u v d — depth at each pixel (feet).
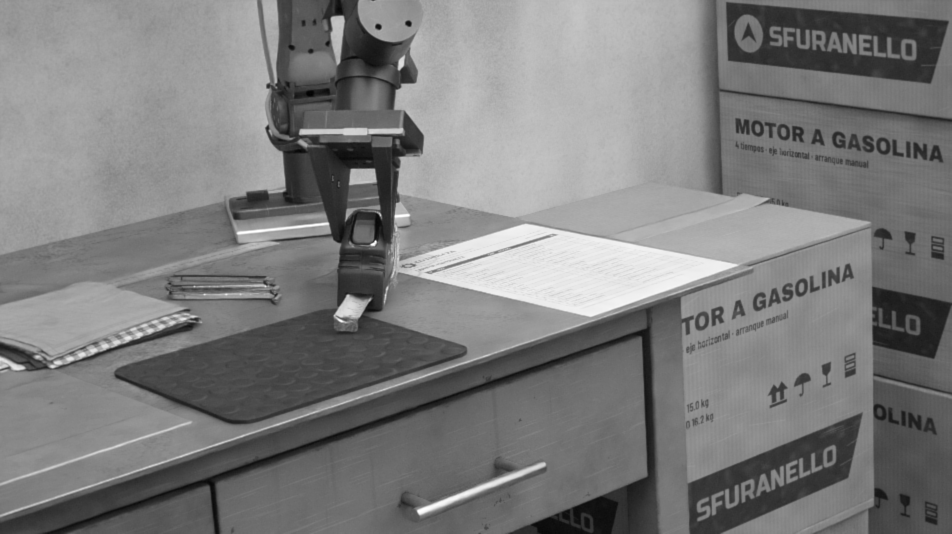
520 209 8.864
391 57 5.982
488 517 5.949
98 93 7.354
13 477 4.891
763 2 9.066
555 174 8.973
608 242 6.727
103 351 5.885
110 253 7.030
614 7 9.053
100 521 5.048
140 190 7.541
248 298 6.331
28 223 7.247
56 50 7.211
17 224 7.218
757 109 9.258
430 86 8.406
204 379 5.526
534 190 8.902
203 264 6.788
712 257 7.704
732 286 7.586
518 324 5.883
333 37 8.029
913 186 8.672
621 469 6.306
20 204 7.213
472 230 7.018
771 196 9.312
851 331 8.104
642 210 8.509
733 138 9.413
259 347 5.785
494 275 6.415
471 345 5.713
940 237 8.621
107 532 5.061
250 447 5.329
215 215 7.494
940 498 8.909
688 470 7.593
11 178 7.172
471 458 5.865
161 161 7.583
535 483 6.059
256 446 5.342
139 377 5.581
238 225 7.112
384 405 5.619
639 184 8.985
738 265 6.350
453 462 5.819
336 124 6.013
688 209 8.474
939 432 8.832
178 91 7.583
